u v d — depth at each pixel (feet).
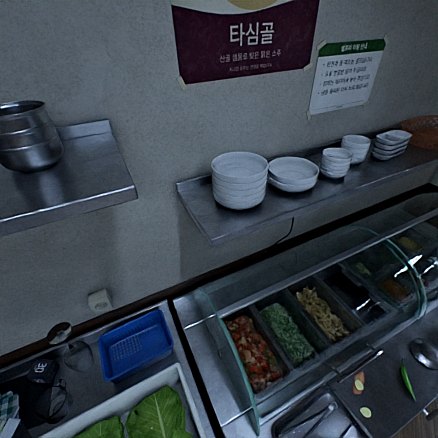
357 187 2.567
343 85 2.852
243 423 2.502
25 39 1.544
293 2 2.123
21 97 1.683
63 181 1.385
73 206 1.238
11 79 1.614
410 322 3.148
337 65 2.667
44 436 2.144
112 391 2.756
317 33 2.375
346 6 2.357
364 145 2.748
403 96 3.433
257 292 2.680
